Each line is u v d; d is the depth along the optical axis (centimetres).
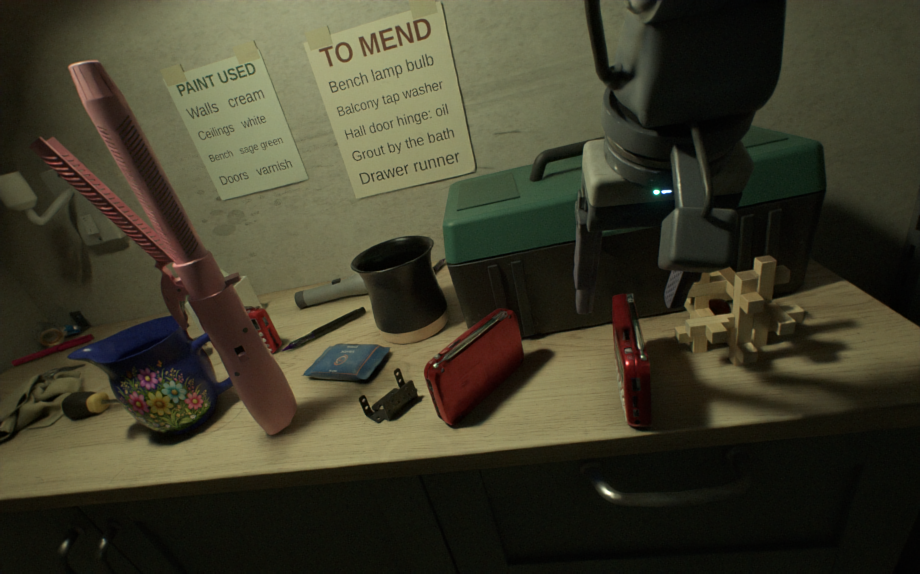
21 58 69.9
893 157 65.7
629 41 19.4
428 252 54.1
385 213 77.3
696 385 39.5
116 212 37.2
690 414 36.9
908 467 38.2
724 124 20.3
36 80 71.4
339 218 78.5
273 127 71.4
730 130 19.5
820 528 44.2
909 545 85.6
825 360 38.4
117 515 52.9
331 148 72.6
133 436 54.3
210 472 45.1
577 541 48.7
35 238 86.2
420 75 65.8
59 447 56.2
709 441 36.2
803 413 34.3
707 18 17.0
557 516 46.9
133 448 52.1
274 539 53.8
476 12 61.5
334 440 44.9
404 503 46.8
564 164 55.3
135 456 50.6
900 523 41.8
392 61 65.2
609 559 48.6
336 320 66.1
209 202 79.2
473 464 40.0
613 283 47.9
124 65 69.1
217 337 41.6
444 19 62.1
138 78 69.8
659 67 17.8
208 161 75.1
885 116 63.2
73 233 84.9
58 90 71.9
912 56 59.3
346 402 49.9
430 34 63.0
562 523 47.4
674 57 17.6
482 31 62.6
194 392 49.9
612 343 47.6
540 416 40.9
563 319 50.6
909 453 37.5
